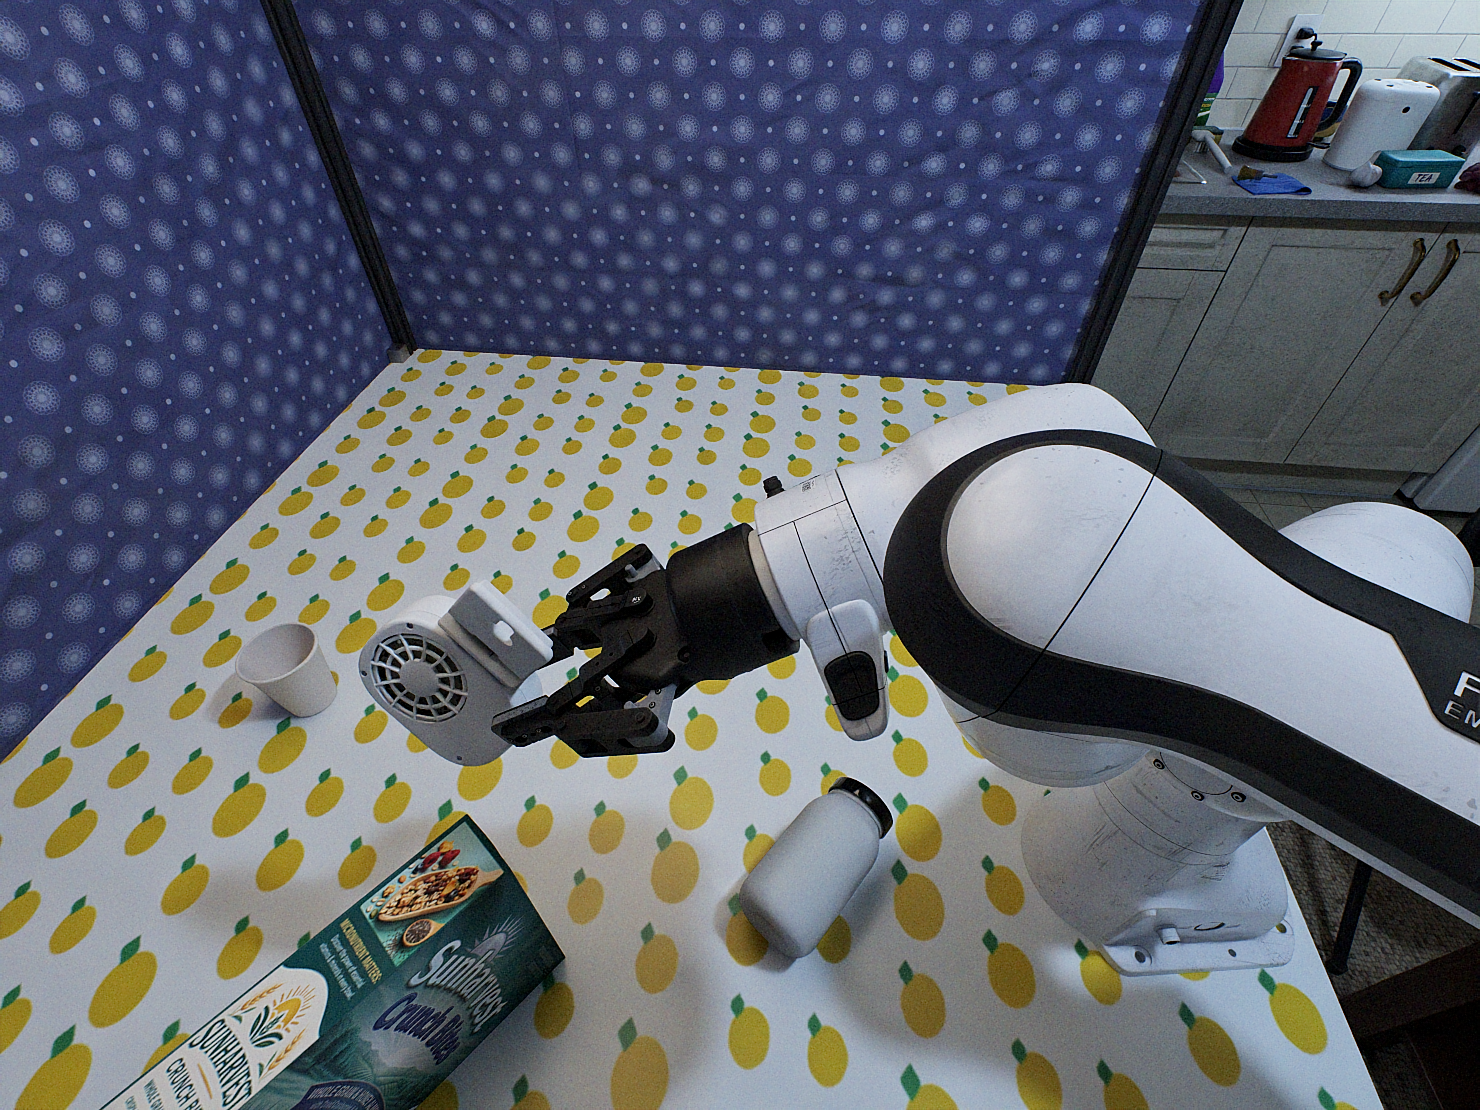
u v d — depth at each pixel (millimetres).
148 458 865
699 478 1062
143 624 867
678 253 1164
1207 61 874
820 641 324
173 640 848
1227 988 570
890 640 833
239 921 617
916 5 893
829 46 936
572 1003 568
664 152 1057
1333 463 2068
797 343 1248
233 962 593
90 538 803
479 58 1004
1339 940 1243
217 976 586
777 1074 533
